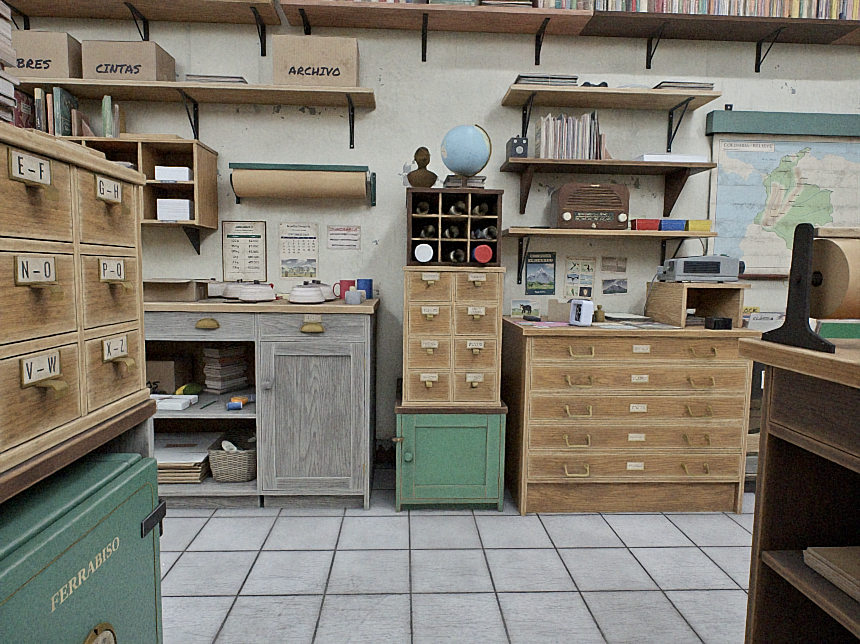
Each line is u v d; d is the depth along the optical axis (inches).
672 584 73.10
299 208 111.81
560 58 111.35
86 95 105.17
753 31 107.48
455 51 110.28
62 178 28.36
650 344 90.98
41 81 98.11
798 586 34.40
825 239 33.21
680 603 68.91
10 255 24.67
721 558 79.98
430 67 110.35
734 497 95.47
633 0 103.20
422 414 92.01
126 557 32.51
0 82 33.75
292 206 111.71
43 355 27.01
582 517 92.69
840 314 32.81
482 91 111.26
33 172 26.09
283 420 92.26
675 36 110.27
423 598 69.16
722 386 92.24
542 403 91.09
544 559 78.97
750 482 104.09
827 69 114.03
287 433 92.50
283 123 110.08
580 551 81.39
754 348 36.70
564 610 67.13
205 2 99.01
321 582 72.35
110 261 33.02
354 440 92.81
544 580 73.60
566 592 70.91
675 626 64.40
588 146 104.24
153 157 103.74
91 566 28.80
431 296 90.51
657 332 90.01
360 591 70.46
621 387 91.45
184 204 102.56
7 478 23.91
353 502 95.10
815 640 38.73
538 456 91.94
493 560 78.49
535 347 90.14
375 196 112.16
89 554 28.64
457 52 110.31
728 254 115.55
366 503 93.96
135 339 36.28
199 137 109.60
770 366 36.86
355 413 92.38
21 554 23.97
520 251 114.39
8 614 22.76
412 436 92.29
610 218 105.30
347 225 112.58
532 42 110.80
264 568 75.51
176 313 89.44
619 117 113.01
